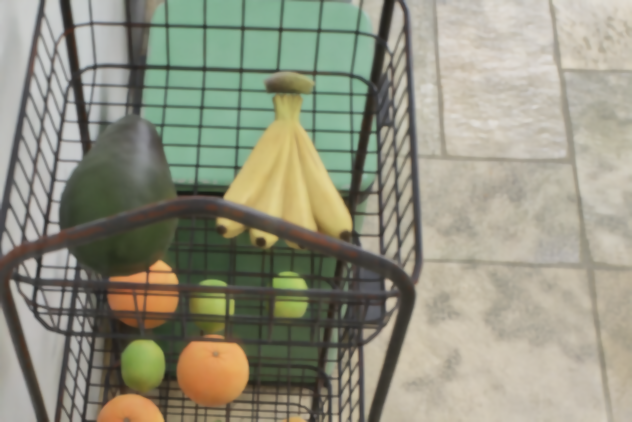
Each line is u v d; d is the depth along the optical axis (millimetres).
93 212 770
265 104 1310
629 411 1662
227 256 1383
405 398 1677
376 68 954
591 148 1919
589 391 1680
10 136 929
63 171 1204
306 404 1674
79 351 1120
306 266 1392
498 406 1669
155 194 782
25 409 1052
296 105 866
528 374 1696
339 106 1307
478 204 1861
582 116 1956
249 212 640
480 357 1712
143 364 1112
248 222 642
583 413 1661
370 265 674
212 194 1273
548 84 1994
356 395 1681
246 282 1432
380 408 841
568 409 1665
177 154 1273
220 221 814
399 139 1934
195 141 1282
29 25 985
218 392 1087
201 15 1386
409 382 1691
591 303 1761
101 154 791
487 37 2055
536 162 1907
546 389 1682
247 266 1400
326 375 1411
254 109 923
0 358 931
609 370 1698
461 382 1690
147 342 1124
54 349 1200
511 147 1922
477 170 1897
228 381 1084
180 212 638
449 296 1769
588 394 1677
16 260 691
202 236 1348
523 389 1683
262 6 1392
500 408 1667
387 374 793
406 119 1957
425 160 1909
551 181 1883
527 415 1660
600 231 1830
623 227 1833
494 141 1929
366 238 1828
